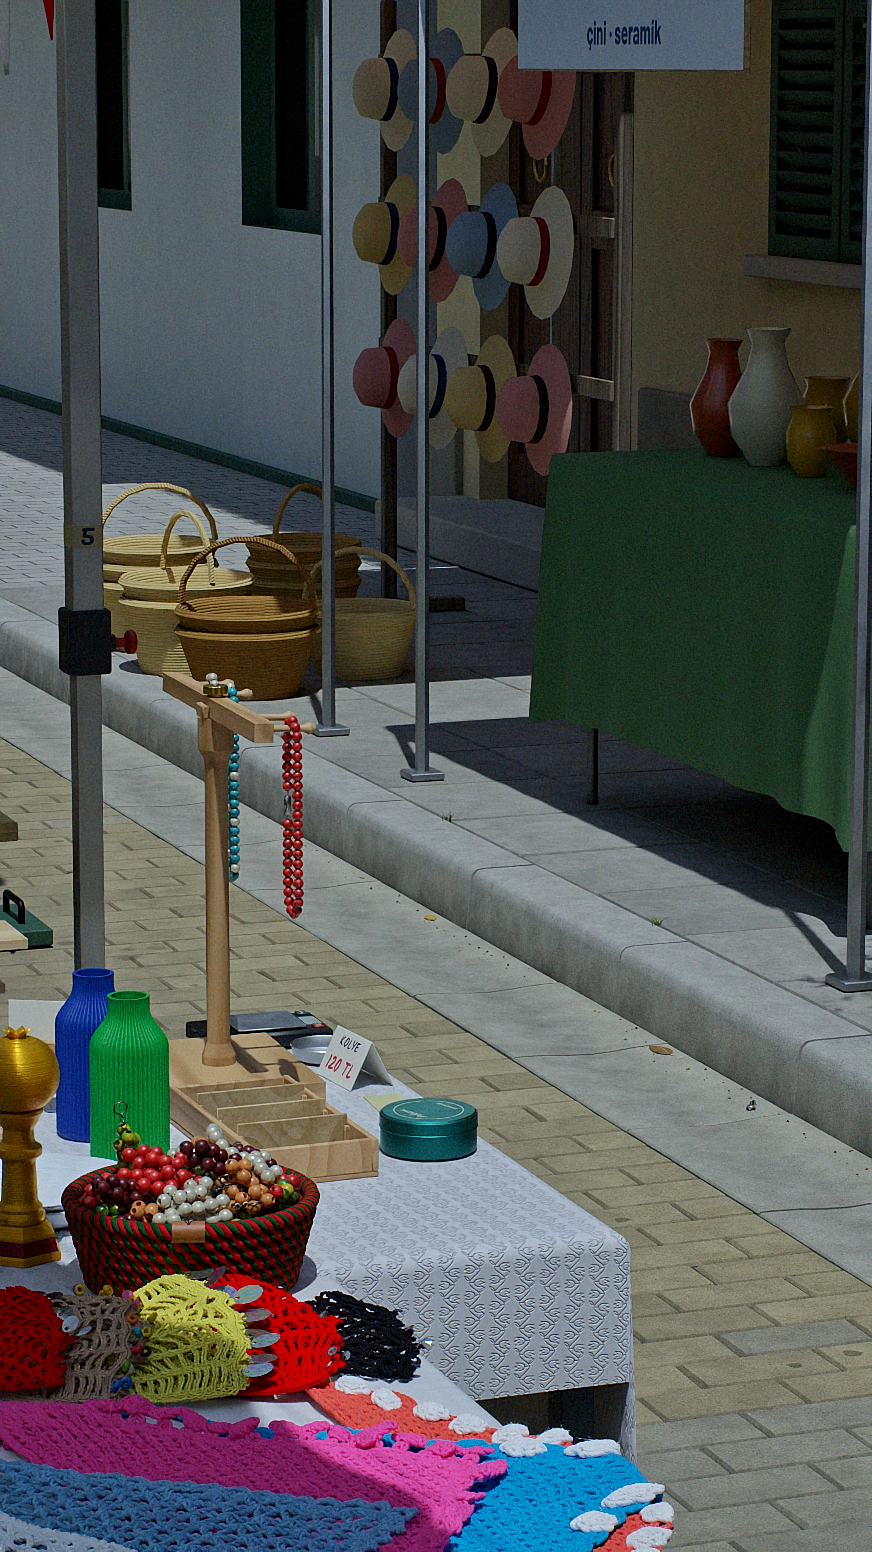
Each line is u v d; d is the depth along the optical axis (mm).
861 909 6836
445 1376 2918
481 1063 6828
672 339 11666
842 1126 6343
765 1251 5751
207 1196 3078
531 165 12929
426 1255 3209
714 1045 6797
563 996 7318
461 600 11571
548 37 7930
